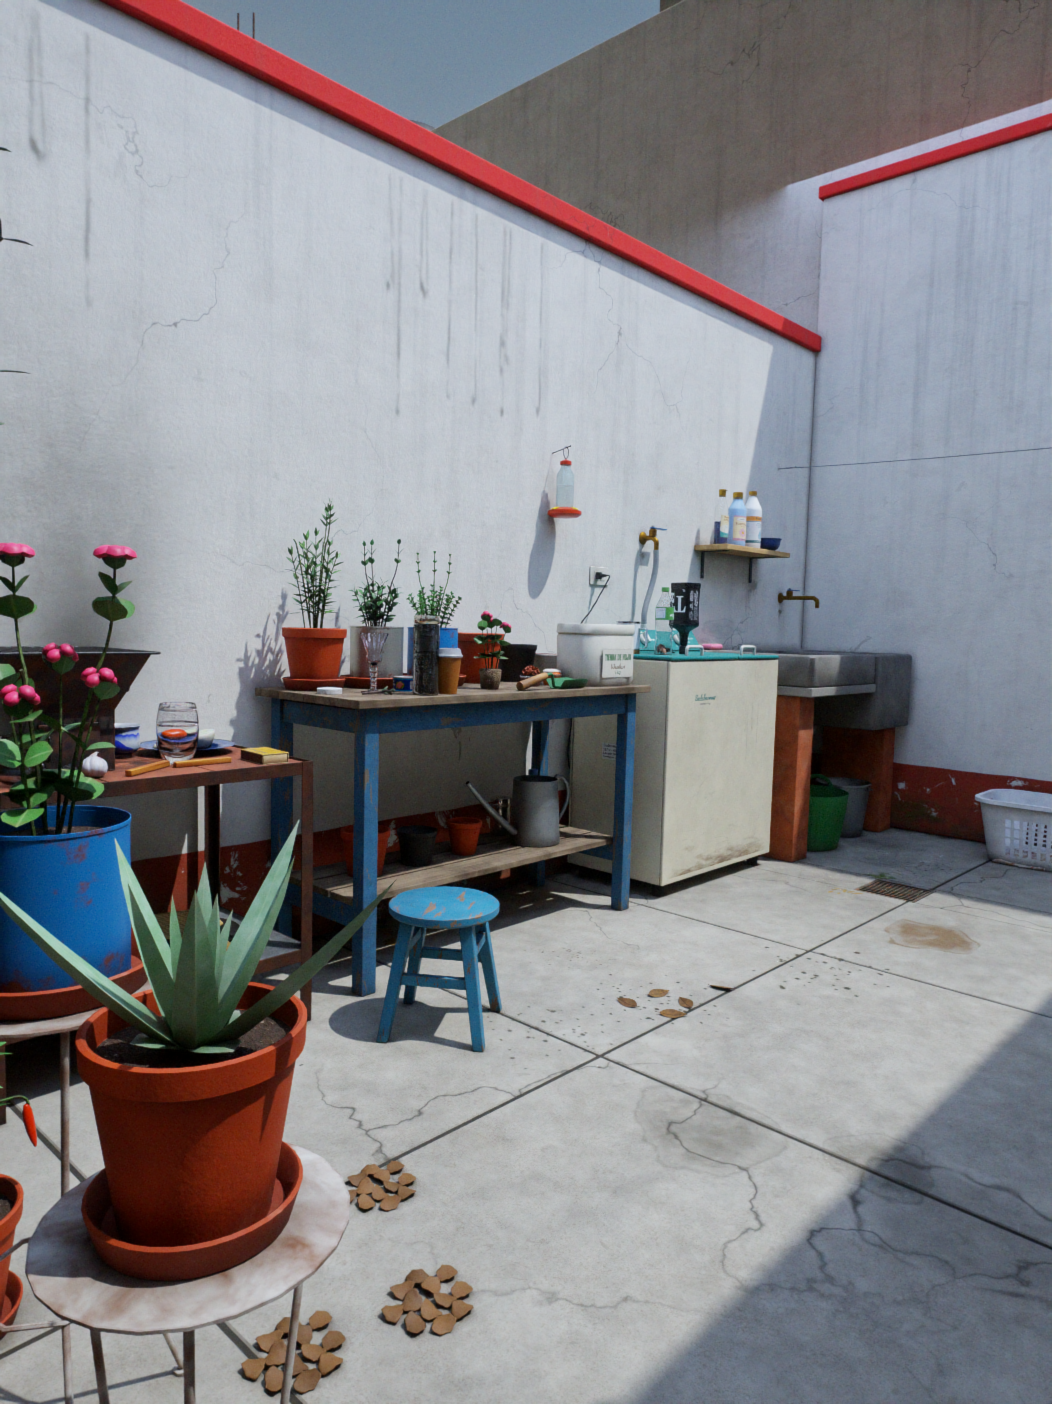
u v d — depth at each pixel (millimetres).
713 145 5377
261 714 2649
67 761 1934
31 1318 1275
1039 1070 2082
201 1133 695
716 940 2896
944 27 4497
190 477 2446
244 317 2522
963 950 2863
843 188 4668
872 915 3194
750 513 4289
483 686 2772
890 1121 1848
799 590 4761
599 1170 1656
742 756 3633
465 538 3162
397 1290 1335
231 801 2601
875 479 4643
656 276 3814
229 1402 1147
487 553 3242
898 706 4428
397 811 3036
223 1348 1231
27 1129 1282
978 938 2980
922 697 4530
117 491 2313
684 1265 1415
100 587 2300
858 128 4800
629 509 3799
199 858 2544
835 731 4650
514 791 3062
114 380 2288
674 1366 1220
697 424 4103
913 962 2747
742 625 4503
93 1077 691
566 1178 1629
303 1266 719
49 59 2130
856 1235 1495
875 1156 1723
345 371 2767
